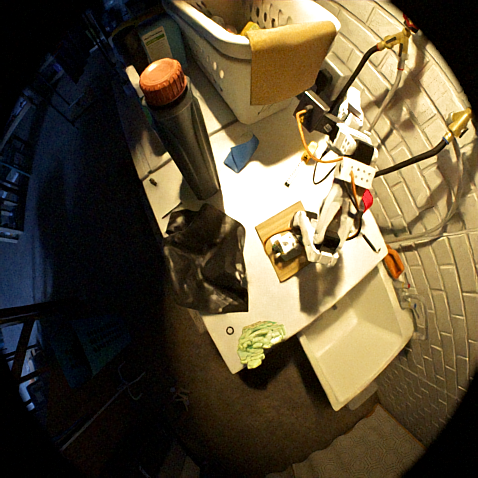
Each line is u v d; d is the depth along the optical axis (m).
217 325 0.479
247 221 0.510
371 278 0.687
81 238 1.498
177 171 0.528
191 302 0.429
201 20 0.243
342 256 0.500
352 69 0.422
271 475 1.168
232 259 0.427
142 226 1.510
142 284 1.454
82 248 1.487
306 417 1.319
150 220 1.505
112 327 1.222
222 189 0.521
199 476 1.100
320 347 0.910
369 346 0.715
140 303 1.436
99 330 1.063
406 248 0.570
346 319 0.926
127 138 0.545
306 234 0.308
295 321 0.480
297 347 1.399
